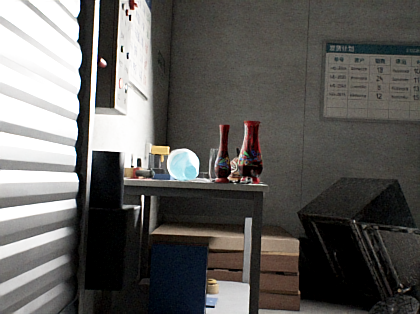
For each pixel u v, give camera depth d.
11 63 1.463
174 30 5.553
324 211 4.383
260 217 2.763
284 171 5.487
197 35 5.545
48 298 1.814
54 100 1.804
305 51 5.513
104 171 2.313
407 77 5.472
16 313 1.556
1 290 1.437
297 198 5.477
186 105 5.530
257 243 2.760
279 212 5.478
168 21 5.292
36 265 1.693
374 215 4.241
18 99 1.522
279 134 5.498
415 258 3.897
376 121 5.461
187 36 5.548
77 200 2.115
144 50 3.842
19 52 1.499
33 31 1.604
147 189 2.789
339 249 4.720
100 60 2.206
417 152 5.459
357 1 5.513
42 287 1.744
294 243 4.218
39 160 1.688
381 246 4.069
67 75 1.932
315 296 4.803
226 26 5.540
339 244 4.760
